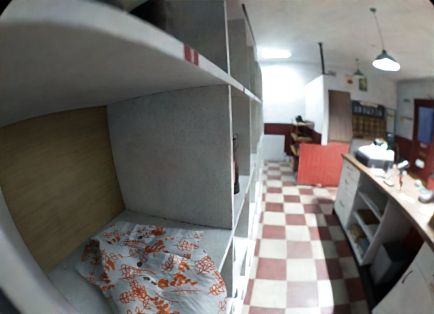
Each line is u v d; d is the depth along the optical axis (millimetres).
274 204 2649
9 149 146
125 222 427
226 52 292
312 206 2474
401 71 2061
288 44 2655
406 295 362
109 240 354
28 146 195
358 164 1491
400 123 3069
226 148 355
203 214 423
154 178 430
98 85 165
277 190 3097
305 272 1359
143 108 376
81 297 184
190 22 284
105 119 410
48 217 241
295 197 2798
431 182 1596
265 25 1966
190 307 211
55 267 226
